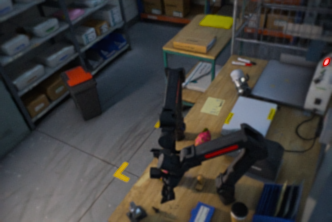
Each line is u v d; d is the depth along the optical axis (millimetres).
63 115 3188
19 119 2855
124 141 2770
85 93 2835
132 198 1307
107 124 2986
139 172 2467
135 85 3458
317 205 2054
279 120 1564
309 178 1274
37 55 3157
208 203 1242
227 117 1563
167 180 1147
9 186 2524
